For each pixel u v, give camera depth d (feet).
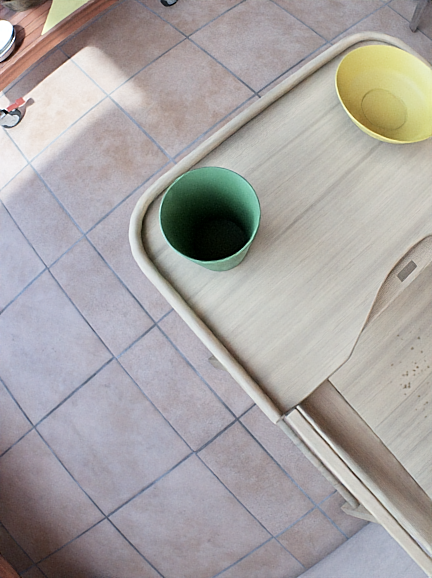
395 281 1.459
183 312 1.386
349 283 1.379
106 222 4.130
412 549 1.089
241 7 4.408
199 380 3.802
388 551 2.732
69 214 4.188
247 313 1.399
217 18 4.409
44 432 3.868
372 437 1.333
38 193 4.269
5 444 3.887
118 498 3.696
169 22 4.466
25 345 4.024
